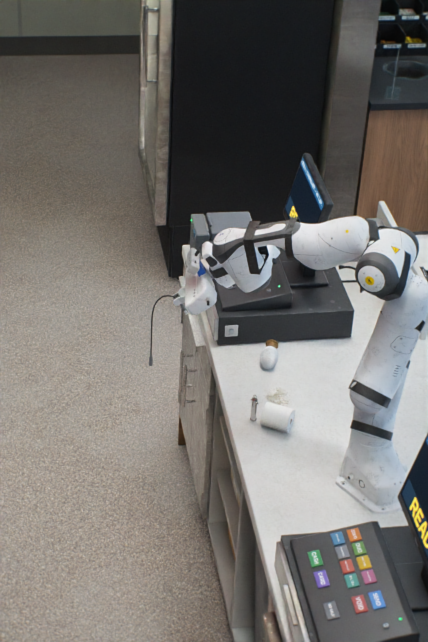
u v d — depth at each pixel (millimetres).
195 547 4407
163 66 5162
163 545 4408
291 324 3890
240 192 5544
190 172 5450
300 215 3916
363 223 3072
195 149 5392
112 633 4078
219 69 5206
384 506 3330
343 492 3380
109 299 5633
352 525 3065
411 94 5472
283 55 5217
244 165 5473
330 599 2893
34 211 6229
